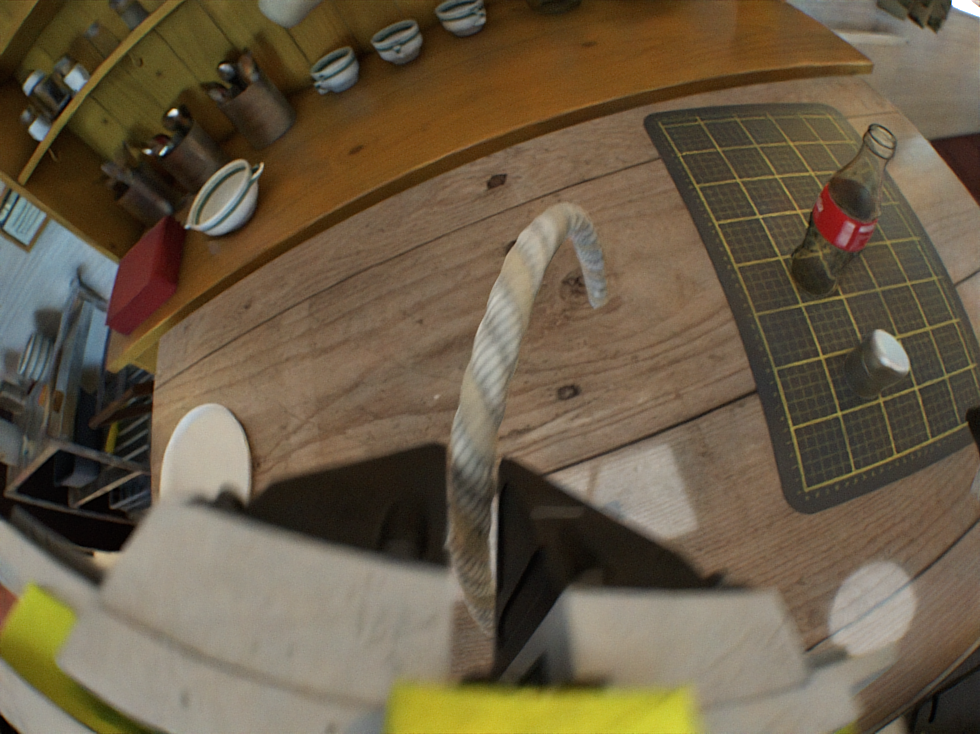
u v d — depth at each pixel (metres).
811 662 0.060
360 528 0.060
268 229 0.545
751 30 0.456
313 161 0.575
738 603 0.056
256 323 0.474
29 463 0.794
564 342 0.359
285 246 0.540
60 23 0.277
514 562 0.081
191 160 0.587
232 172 0.563
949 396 0.233
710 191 0.367
